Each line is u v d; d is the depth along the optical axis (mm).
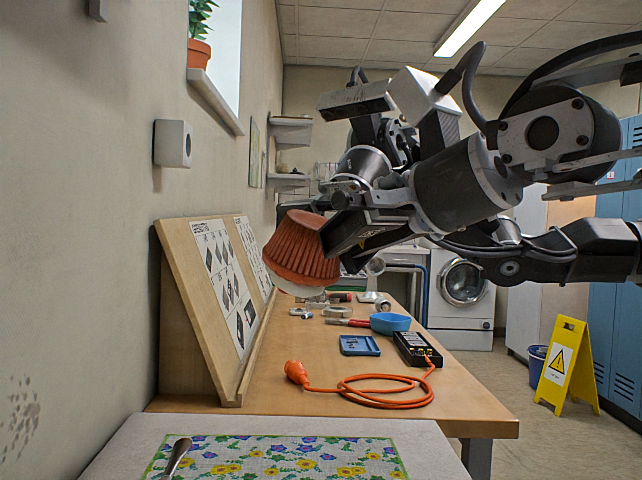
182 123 819
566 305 4017
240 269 1434
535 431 2974
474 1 3300
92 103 585
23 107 442
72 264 550
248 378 942
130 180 724
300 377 955
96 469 591
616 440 2898
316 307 1710
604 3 3345
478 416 849
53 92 494
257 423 736
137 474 584
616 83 4137
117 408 708
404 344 1255
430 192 353
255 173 2518
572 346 3243
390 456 651
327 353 1186
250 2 2089
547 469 2527
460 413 858
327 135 5115
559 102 295
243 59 1936
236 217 1742
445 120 371
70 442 563
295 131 3591
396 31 4020
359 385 976
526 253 610
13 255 436
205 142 1260
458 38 3892
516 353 4553
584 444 2828
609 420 3187
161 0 840
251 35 2173
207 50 1234
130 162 721
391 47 4412
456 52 4473
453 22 3757
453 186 341
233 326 1078
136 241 761
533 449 2740
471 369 4131
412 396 929
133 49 715
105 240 640
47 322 500
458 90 5136
